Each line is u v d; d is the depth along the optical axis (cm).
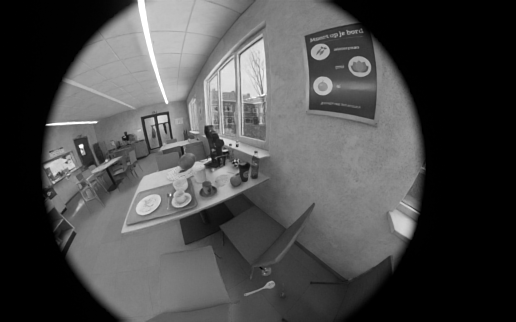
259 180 80.9
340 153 39.4
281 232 61.3
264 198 116.9
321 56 24.4
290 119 63.8
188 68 163.0
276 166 89.6
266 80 71.3
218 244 91.6
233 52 88.5
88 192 121.4
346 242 34.1
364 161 26.8
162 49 75.7
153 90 224.2
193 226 110.3
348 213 36.4
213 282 33.1
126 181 201.9
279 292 40.2
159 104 394.1
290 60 41.8
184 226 108.8
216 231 105.8
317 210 58.8
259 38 52.6
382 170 17.4
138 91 185.8
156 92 249.6
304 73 39.7
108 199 124.7
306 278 44.3
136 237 78.5
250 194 143.4
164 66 125.7
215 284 32.1
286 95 58.6
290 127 66.1
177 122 490.4
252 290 46.1
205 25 52.1
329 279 33.2
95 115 151.0
